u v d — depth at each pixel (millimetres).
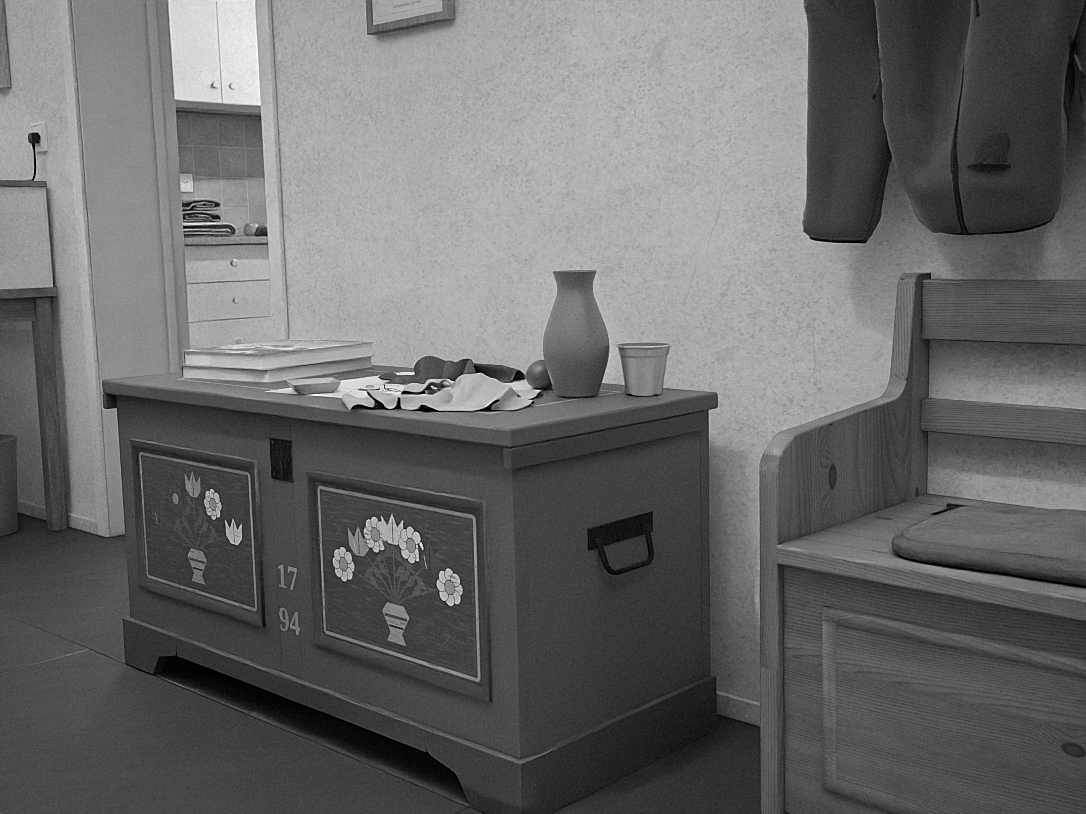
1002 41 1684
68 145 3774
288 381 2300
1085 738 1445
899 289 1923
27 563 3575
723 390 2248
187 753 2211
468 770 1963
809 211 1960
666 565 2125
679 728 2164
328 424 2133
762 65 2122
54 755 2221
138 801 2028
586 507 1966
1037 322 1806
